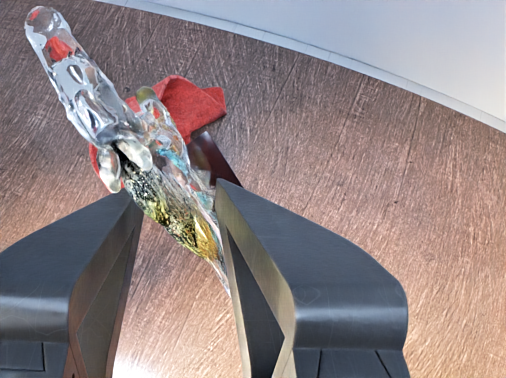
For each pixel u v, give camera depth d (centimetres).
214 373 43.9
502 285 40.2
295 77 47.5
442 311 41.0
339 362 7.0
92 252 8.9
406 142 44.3
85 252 8.9
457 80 41.5
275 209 10.4
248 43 49.2
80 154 50.2
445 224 42.2
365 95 45.9
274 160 46.4
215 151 24.6
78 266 8.3
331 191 44.8
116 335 11.9
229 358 43.9
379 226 43.4
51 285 7.7
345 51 46.3
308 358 7.1
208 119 46.8
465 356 39.9
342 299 6.9
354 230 43.8
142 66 50.9
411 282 42.0
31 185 50.6
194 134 48.4
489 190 41.9
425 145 43.8
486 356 39.5
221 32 50.0
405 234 42.8
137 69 50.9
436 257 41.9
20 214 50.2
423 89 44.9
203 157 24.8
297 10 44.0
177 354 44.8
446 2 33.8
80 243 9.3
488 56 36.4
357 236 43.7
